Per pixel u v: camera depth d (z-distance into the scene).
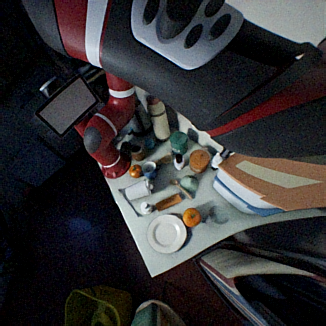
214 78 0.094
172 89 0.121
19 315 1.342
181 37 0.091
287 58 0.087
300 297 0.431
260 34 0.086
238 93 0.093
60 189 2.308
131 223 0.570
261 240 0.512
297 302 0.463
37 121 1.857
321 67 0.088
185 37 0.090
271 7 0.215
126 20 0.098
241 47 0.089
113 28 0.104
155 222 0.500
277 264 0.346
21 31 1.379
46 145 2.248
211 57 0.090
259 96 0.091
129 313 0.758
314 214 0.290
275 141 0.106
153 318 0.402
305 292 0.398
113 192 0.718
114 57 0.124
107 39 0.112
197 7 0.084
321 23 0.200
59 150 2.390
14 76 1.467
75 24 0.119
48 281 1.400
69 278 1.292
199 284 0.708
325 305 0.383
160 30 0.093
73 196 2.015
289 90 0.089
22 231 2.070
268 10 0.217
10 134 2.335
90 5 0.106
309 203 0.219
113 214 1.477
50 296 1.259
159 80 0.121
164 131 0.631
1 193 2.234
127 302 0.764
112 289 0.946
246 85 0.090
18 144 2.568
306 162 0.271
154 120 0.591
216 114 0.110
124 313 0.668
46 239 1.846
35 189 1.985
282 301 0.457
